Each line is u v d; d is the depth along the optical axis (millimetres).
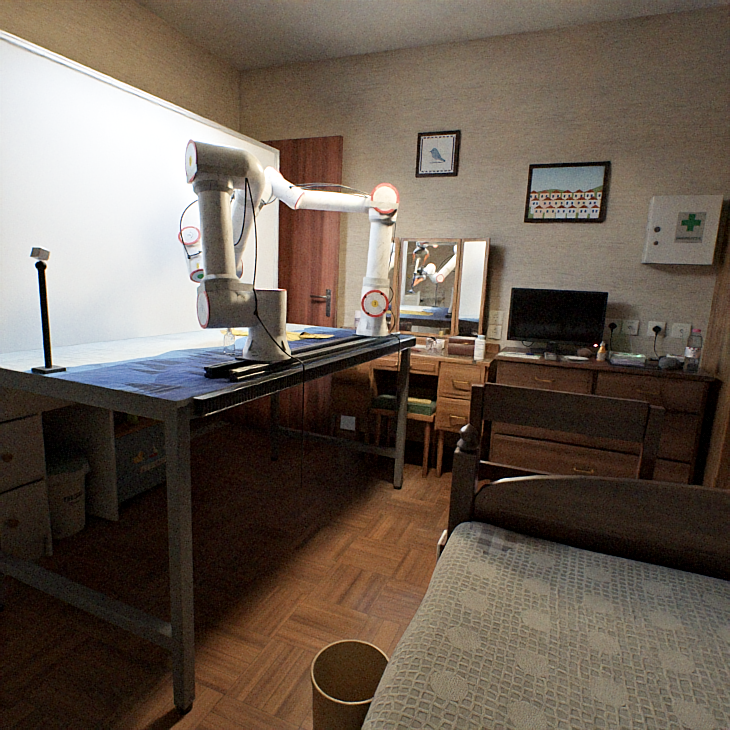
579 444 2560
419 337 3211
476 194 2968
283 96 3345
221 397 1222
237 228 1624
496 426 2693
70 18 2305
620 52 2586
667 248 2525
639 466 1171
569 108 2714
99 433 2214
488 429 3161
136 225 2015
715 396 2362
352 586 1873
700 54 2462
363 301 2063
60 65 1669
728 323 2299
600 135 2678
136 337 2079
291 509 2460
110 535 2150
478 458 1256
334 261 3213
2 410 1727
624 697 734
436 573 1035
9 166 1563
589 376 2476
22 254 1629
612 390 2443
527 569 1050
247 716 1307
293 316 3399
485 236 2986
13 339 1634
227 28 2858
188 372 1439
